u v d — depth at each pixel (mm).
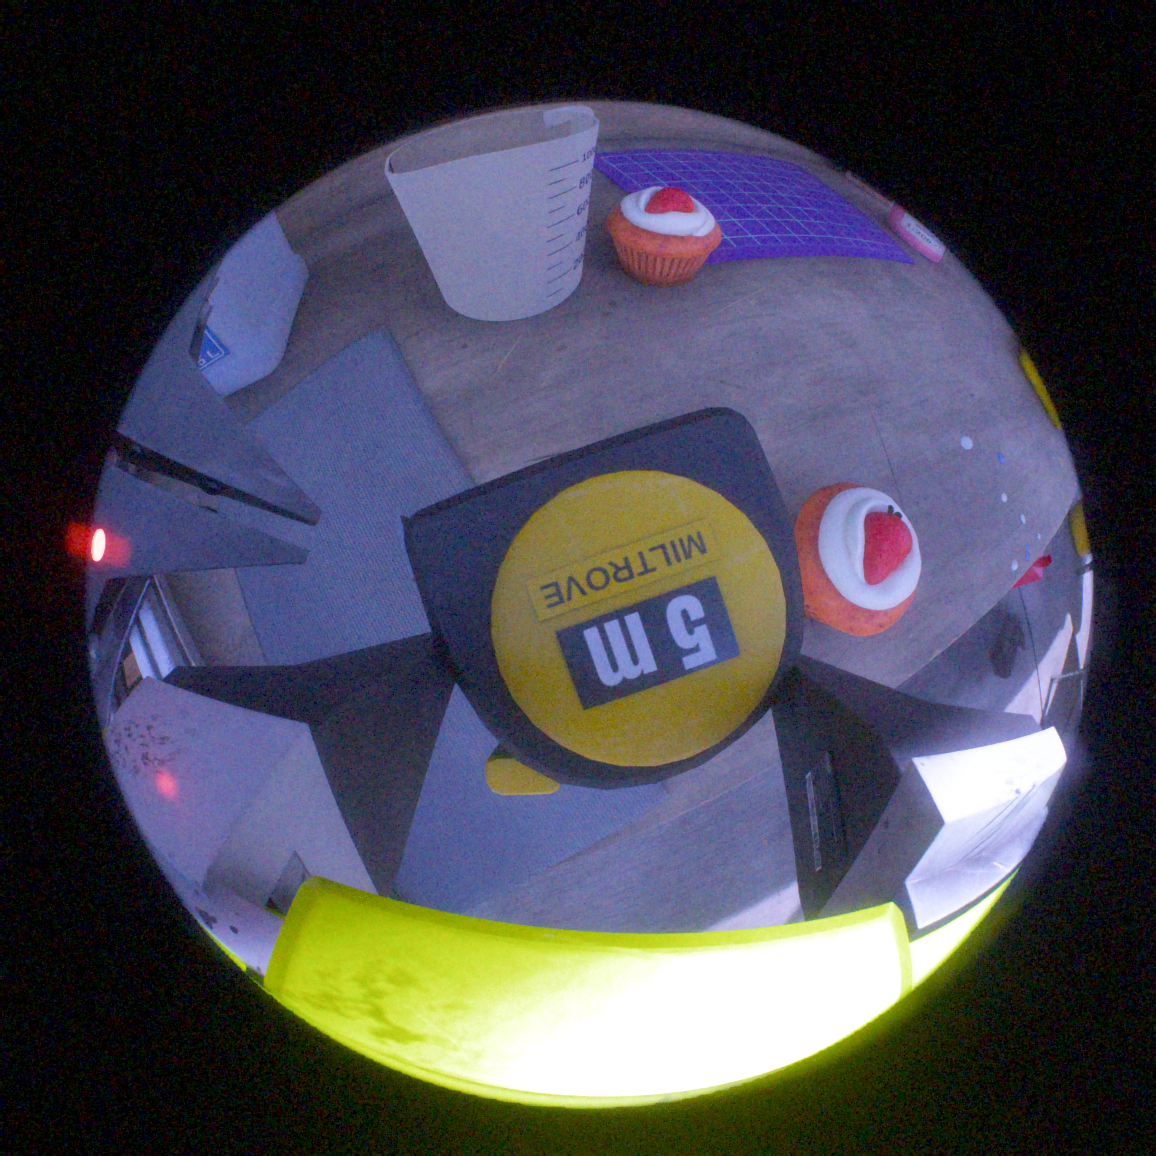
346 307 286
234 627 250
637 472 84
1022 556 266
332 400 270
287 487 72
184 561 57
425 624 250
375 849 63
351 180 258
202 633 249
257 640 249
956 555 264
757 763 244
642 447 87
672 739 84
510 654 85
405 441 265
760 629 83
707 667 84
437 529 89
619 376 276
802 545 213
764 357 281
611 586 84
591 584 84
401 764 75
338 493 261
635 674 84
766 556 83
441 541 89
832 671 84
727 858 1039
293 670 67
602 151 326
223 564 64
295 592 252
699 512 83
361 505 260
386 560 255
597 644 84
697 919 1013
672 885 1028
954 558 264
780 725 92
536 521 85
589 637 84
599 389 274
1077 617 1147
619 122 297
